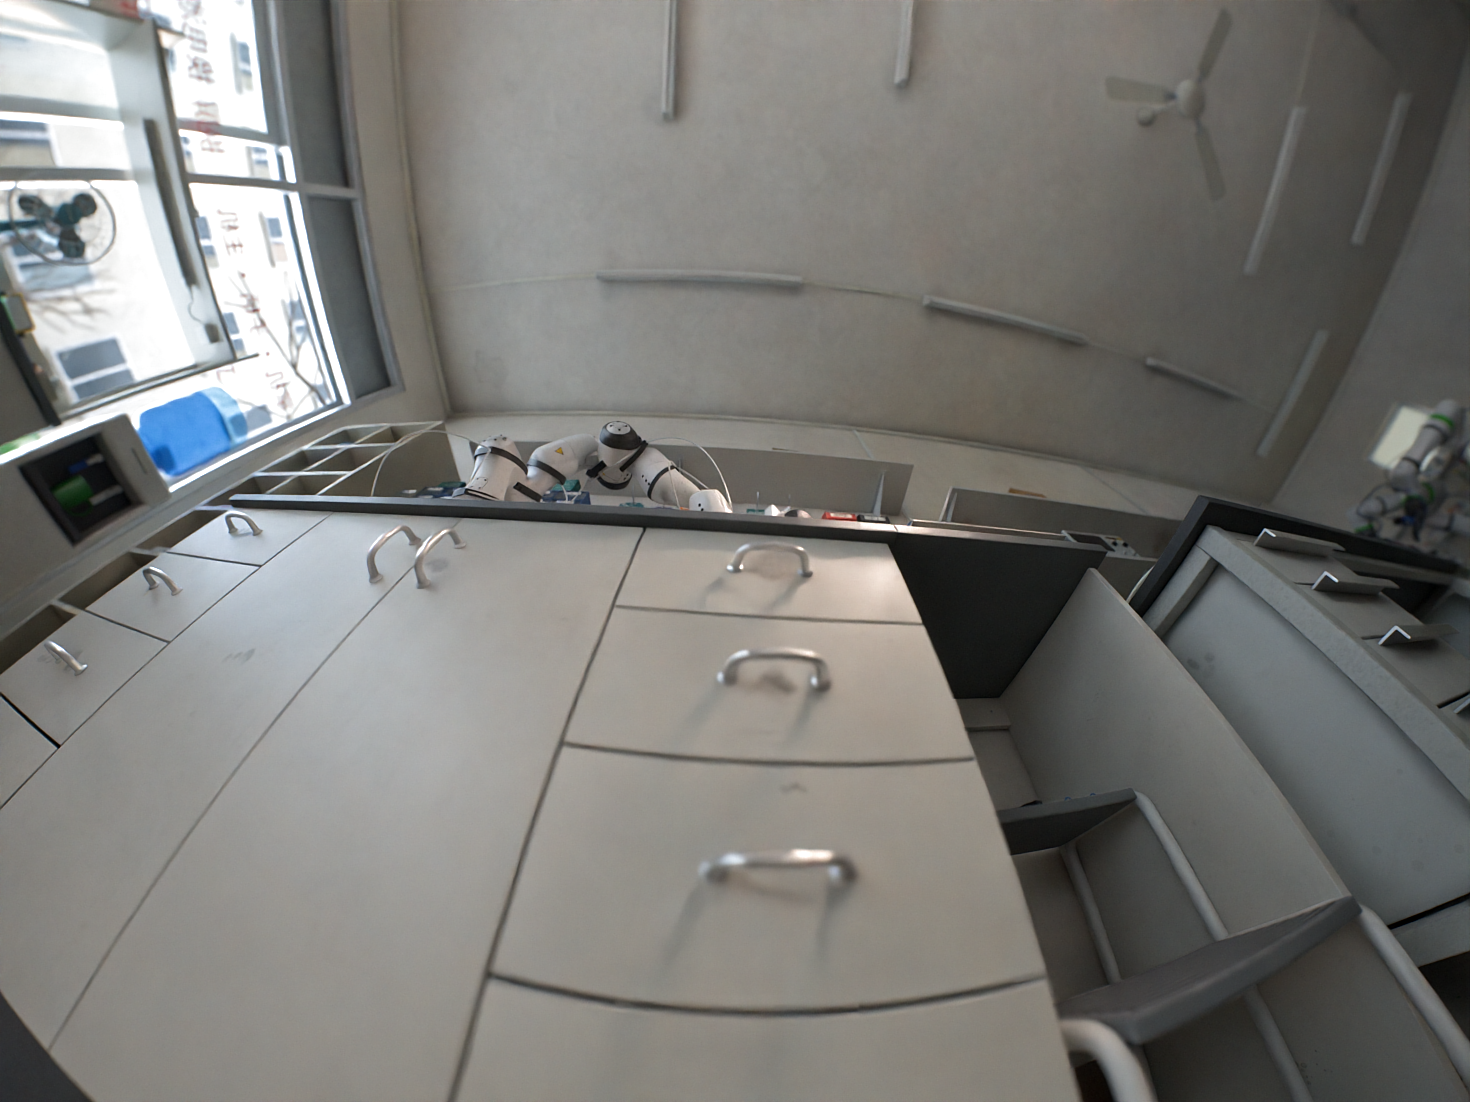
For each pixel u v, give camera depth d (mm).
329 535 546
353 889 193
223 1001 106
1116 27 1042
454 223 1869
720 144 1698
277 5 583
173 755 216
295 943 152
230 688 292
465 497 794
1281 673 357
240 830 194
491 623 431
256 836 196
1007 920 216
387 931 179
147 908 121
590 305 2227
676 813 286
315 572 467
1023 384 2403
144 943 104
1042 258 1918
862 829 281
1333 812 246
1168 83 1148
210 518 822
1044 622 732
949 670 819
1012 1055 145
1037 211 1762
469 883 219
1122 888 437
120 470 590
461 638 407
